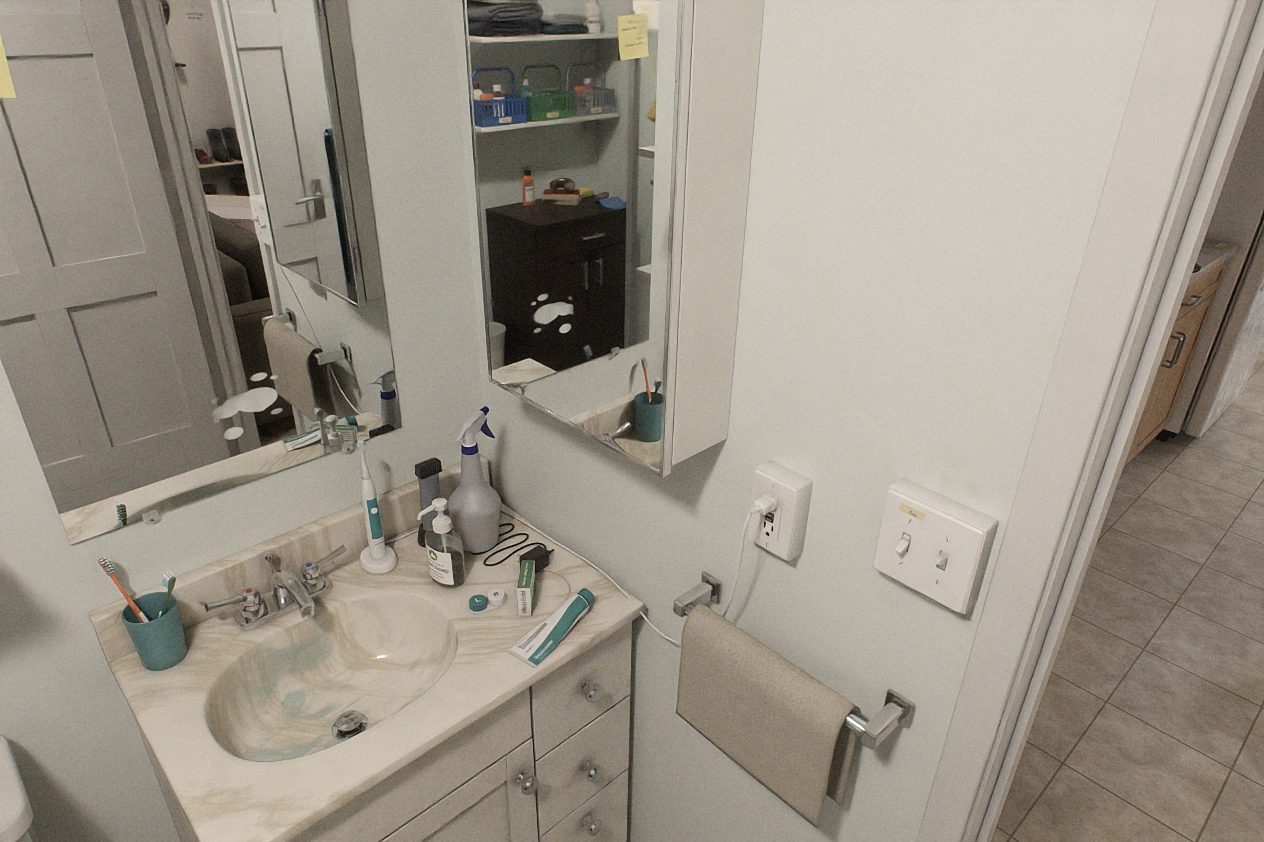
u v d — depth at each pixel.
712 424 1.120
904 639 1.039
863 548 1.041
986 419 0.863
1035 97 0.732
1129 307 0.720
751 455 1.136
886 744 1.120
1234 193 3.151
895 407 0.940
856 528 1.039
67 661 1.259
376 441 1.505
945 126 0.798
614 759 1.578
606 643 1.417
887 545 0.968
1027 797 2.027
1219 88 0.640
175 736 1.152
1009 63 0.738
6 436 1.096
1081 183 0.726
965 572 0.901
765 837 1.401
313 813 1.053
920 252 0.858
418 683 1.415
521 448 1.592
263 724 1.324
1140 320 0.727
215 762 1.115
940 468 0.922
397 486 1.575
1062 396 0.783
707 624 1.193
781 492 1.067
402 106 1.313
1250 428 3.770
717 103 0.905
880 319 0.918
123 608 1.260
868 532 1.027
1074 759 2.130
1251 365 3.805
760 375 1.077
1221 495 3.262
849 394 0.982
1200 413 3.472
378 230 1.360
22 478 1.127
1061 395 0.784
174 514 1.293
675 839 1.631
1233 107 0.667
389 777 1.159
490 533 1.516
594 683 1.435
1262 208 3.103
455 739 1.229
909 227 0.858
